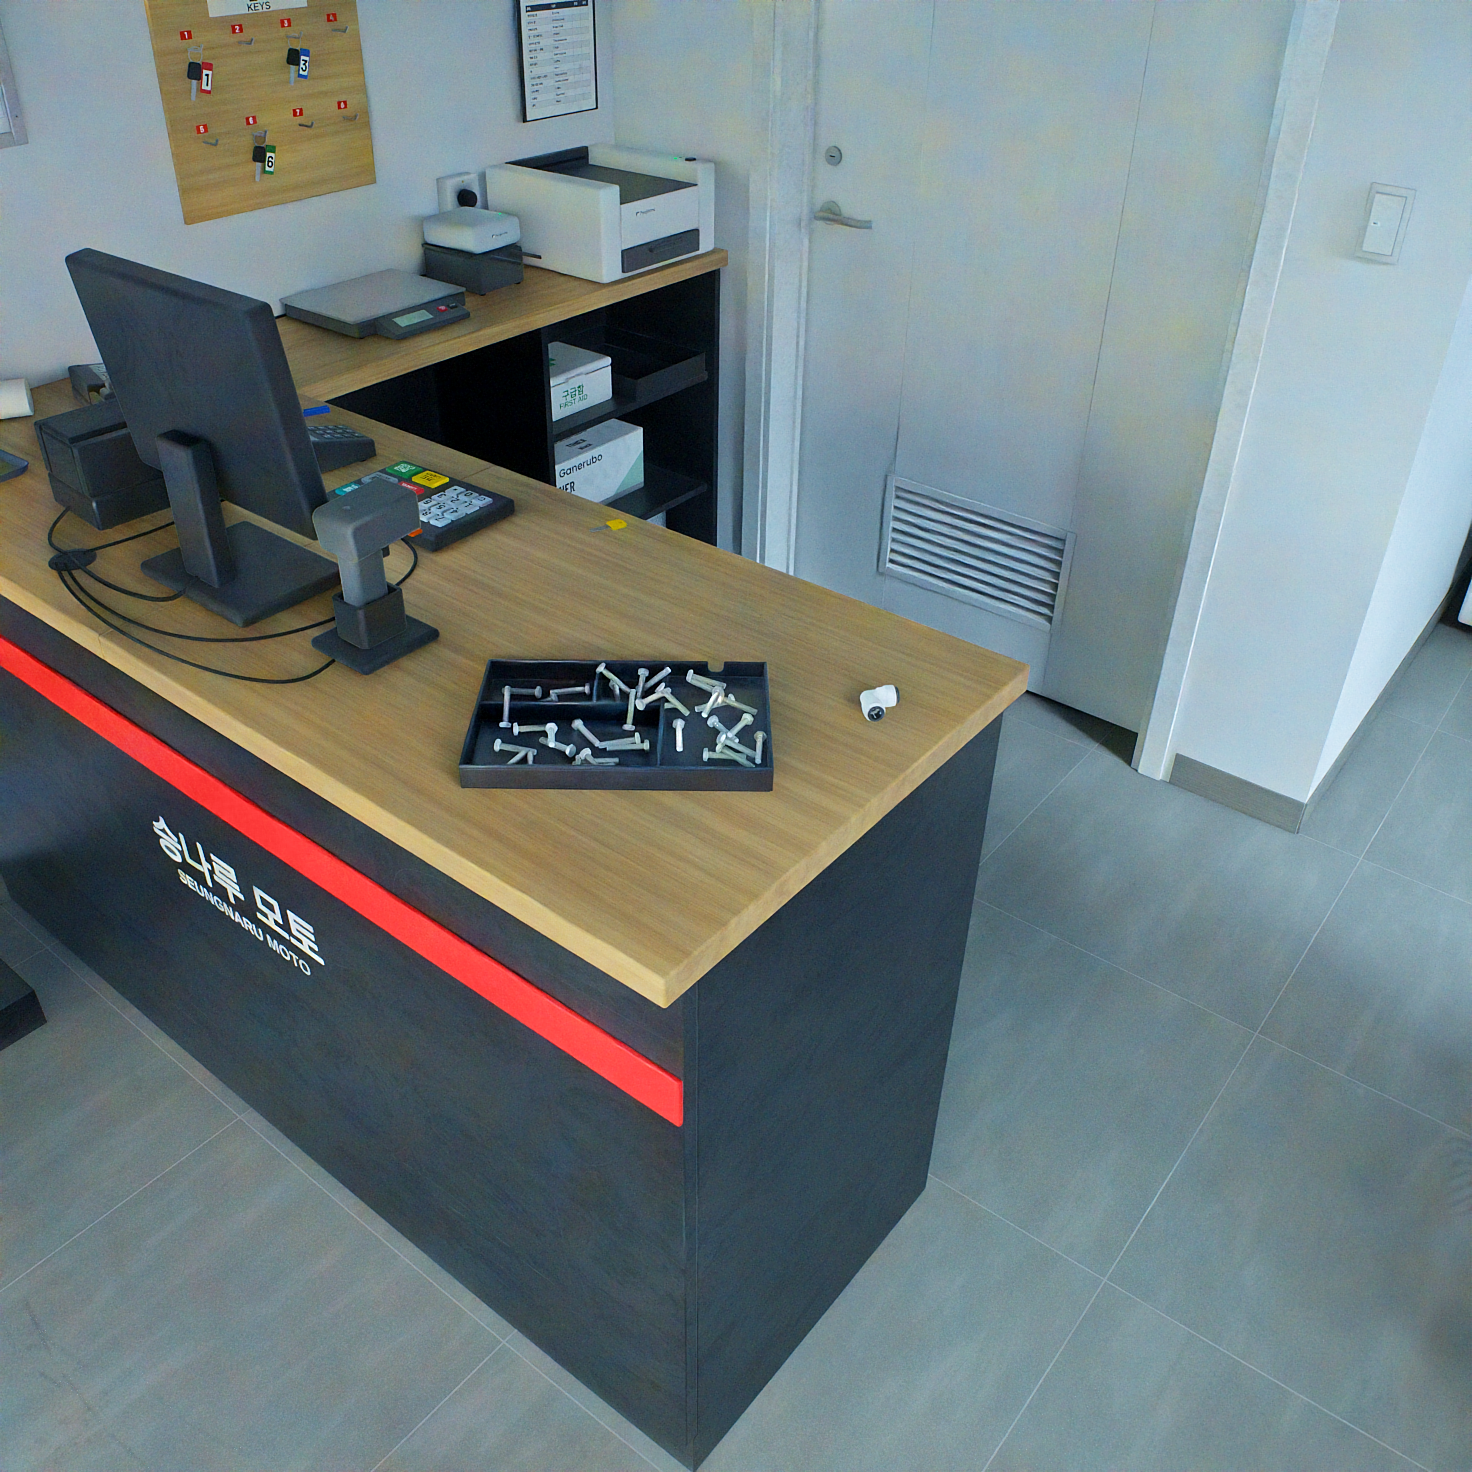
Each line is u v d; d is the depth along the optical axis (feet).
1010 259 8.741
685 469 10.649
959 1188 6.524
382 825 4.132
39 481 6.079
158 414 5.005
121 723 5.418
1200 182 7.756
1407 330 7.070
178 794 5.421
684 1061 3.859
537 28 8.791
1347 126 6.804
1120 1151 6.716
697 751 4.311
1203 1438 5.474
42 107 6.598
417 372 9.165
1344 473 7.631
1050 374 8.934
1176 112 7.660
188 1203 6.358
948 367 9.405
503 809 4.100
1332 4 6.559
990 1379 5.697
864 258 9.434
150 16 6.811
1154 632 9.311
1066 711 10.076
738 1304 4.995
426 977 4.690
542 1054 4.392
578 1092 4.352
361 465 6.252
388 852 4.443
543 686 4.656
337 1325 5.853
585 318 10.284
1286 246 7.273
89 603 5.130
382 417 9.068
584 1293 5.079
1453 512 9.622
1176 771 9.250
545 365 8.569
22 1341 5.726
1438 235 6.765
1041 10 7.876
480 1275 5.707
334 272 8.386
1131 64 7.694
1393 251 6.913
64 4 6.486
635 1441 5.451
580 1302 5.145
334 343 7.716
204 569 5.066
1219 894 8.365
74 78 6.668
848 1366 5.743
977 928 8.082
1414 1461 5.376
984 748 4.882
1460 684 10.500
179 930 6.179
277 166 7.738
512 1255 5.366
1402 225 6.828
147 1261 6.086
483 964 4.320
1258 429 7.839
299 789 4.664
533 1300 5.449
